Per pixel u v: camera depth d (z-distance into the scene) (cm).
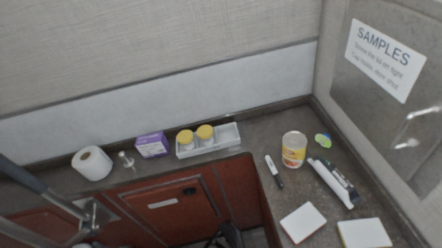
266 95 88.6
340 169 69.9
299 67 82.1
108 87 74.1
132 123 86.3
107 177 84.3
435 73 36.1
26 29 58.0
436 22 33.9
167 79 75.9
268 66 79.4
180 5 60.9
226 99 86.4
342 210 61.0
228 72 78.3
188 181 89.5
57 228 97.9
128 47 66.2
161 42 67.0
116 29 62.2
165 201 94.9
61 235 102.9
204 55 72.5
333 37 66.0
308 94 91.6
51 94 72.1
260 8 65.2
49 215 89.6
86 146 90.2
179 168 81.9
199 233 131.2
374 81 50.9
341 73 63.6
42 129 80.6
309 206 60.5
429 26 35.0
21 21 56.5
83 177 86.4
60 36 60.7
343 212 60.5
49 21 57.7
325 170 65.3
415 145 43.8
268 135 85.4
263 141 83.7
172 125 90.7
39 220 90.9
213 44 70.4
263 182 71.5
